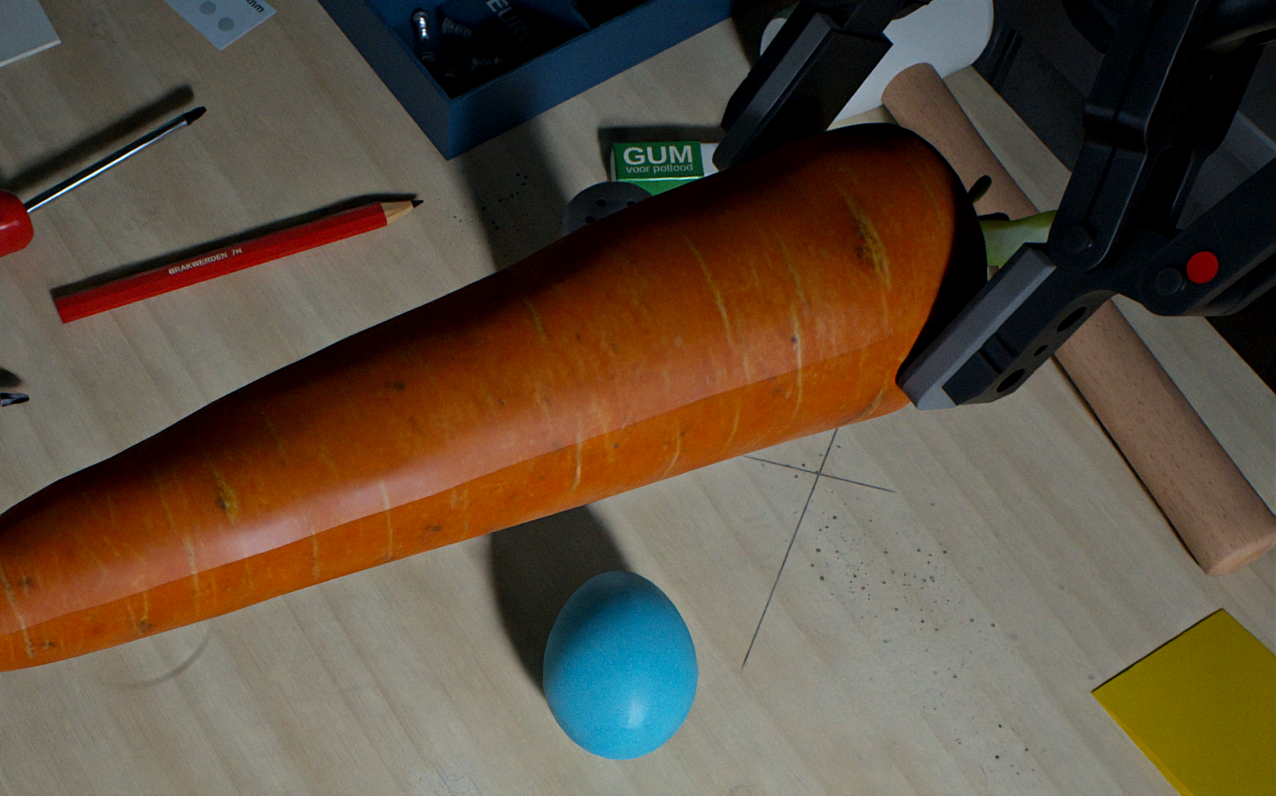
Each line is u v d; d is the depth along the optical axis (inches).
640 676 24.43
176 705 27.02
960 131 29.08
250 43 32.07
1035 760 26.18
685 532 27.87
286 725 26.83
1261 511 26.51
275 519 12.58
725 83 31.32
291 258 30.19
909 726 26.46
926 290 13.11
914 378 13.30
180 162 31.07
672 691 24.63
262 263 30.06
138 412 29.09
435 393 12.61
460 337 12.77
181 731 26.85
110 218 30.65
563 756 26.47
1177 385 28.59
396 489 12.67
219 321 29.74
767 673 26.88
